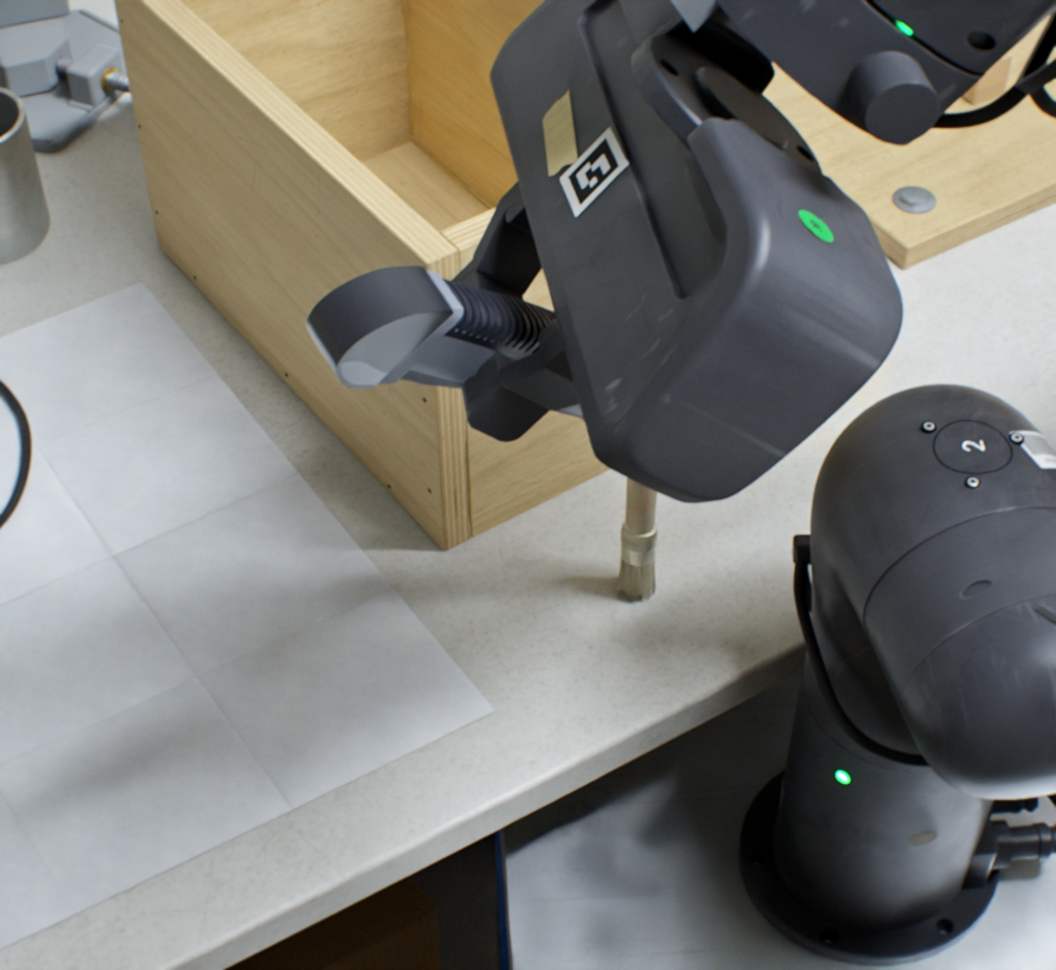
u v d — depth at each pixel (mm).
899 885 906
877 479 750
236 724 879
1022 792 717
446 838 849
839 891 921
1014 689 681
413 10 1060
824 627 813
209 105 926
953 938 937
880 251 501
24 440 990
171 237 1070
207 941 805
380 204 829
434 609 924
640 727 879
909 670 715
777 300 462
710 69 534
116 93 1187
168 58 942
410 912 1394
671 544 950
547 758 867
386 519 962
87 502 969
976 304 1064
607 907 961
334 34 1050
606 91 559
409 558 945
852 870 903
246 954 823
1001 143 1132
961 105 1156
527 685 894
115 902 817
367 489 975
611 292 510
